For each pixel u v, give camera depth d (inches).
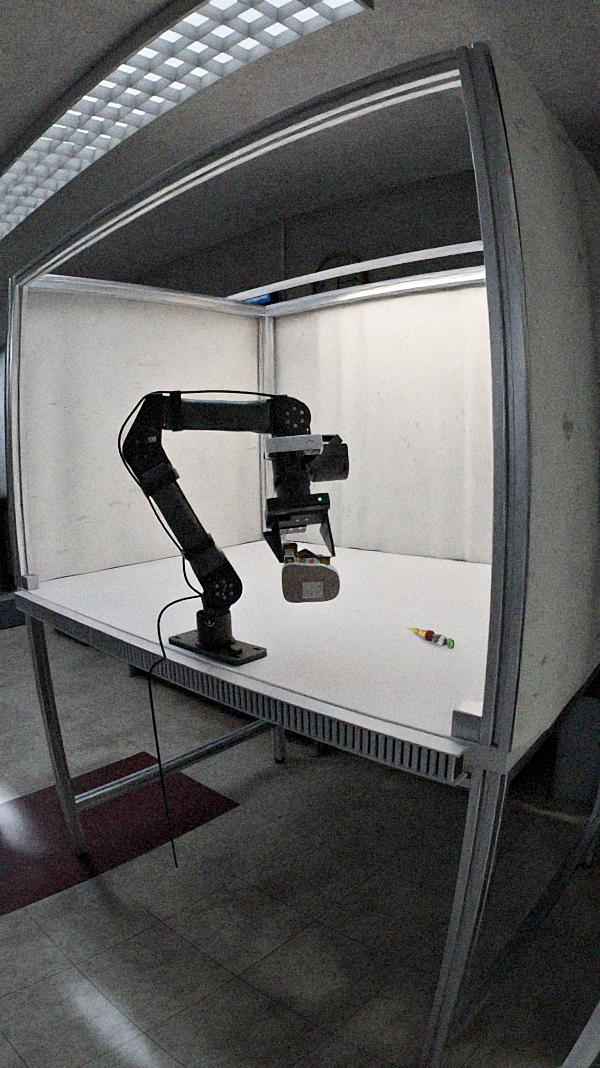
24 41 39.66
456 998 28.97
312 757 94.94
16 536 58.27
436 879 62.31
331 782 86.85
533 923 42.86
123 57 44.35
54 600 54.27
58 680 126.37
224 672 36.91
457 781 26.07
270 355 84.14
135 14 39.77
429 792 82.44
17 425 57.21
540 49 45.06
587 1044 13.12
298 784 86.47
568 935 48.83
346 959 49.90
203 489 79.83
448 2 39.10
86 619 48.46
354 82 24.92
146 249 122.11
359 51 50.37
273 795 83.37
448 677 34.75
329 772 89.91
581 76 48.79
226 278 121.81
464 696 31.84
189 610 50.97
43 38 40.17
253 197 97.11
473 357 65.03
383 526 76.79
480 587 56.67
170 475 37.41
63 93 52.84
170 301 70.09
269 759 94.42
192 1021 40.66
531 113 22.38
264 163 82.57
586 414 28.82
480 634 42.51
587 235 30.41
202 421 37.57
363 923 55.50
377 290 69.83
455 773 26.12
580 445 28.39
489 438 65.67
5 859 62.29
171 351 73.40
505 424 23.62
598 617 34.83
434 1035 30.72
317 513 37.64
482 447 66.25
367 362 74.68
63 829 71.19
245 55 48.09
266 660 38.69
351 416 77.87
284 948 51.78
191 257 128.45
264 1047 37.90
